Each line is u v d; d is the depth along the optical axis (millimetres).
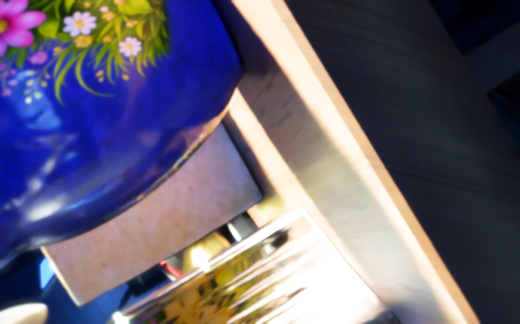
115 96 414
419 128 351
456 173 351
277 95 423
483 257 350
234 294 491
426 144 350
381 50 351
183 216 595
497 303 349
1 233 418
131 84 416
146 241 593
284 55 375
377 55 351
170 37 422
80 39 411
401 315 440
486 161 359
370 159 350
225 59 440
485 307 349
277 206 583
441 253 349
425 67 359
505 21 2850
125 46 414
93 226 446
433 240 349
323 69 349
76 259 586
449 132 355
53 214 425
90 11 414
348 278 476
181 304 496
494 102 1199
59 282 8120
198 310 491
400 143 350
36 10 412
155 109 422
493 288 349
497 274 350
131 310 501
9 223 420
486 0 2236
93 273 589
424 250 350
